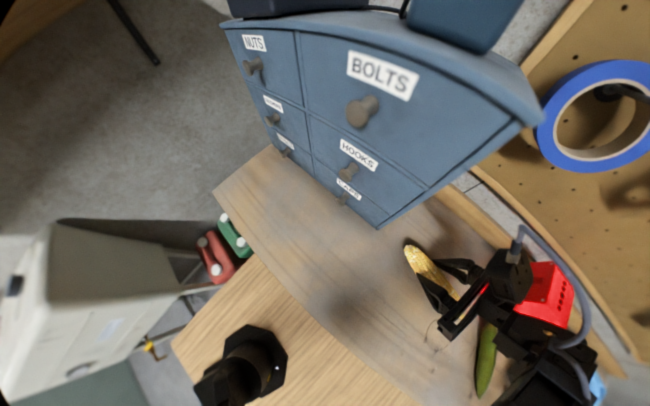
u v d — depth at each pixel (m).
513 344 0.088
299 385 0.279
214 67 0.364
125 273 0.314
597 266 0.105
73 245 0.193
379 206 0.230
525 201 0.175
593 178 0.083
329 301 0.255
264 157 0.386
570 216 0.123
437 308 0.191
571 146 0.091
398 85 0.084
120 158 0.289
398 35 0.064
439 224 0.317
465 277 0.207
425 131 0.096
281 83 0.166
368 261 0.285
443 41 0.072
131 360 0.615
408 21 0.070
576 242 0.127
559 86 0.061
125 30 0.137
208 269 0.706
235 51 0.168
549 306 0.119
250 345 0.293
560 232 0.145
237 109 0.537
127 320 0.285
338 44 0.086
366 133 0.140
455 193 0.290
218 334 0.318
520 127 0.051
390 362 0.209
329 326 0.237
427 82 0.071
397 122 0.107
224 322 0.333
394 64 0.076
